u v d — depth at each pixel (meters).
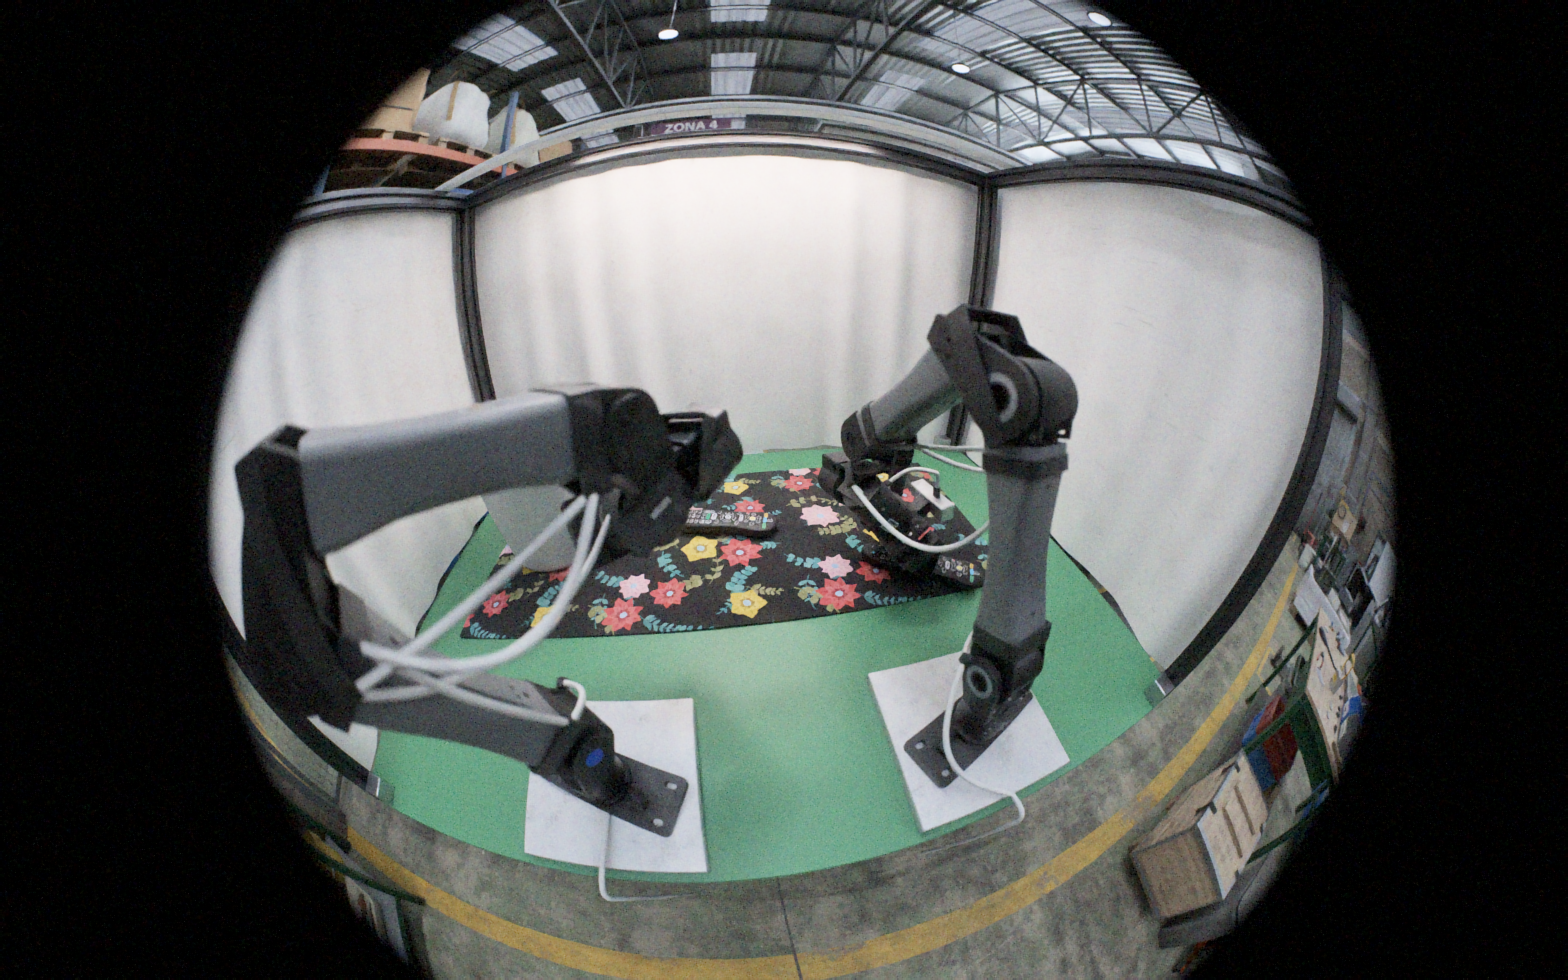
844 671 0.481
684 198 0.585
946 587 0.606
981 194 0.627
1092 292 0.494
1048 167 0.396
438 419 0.114
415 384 0.439
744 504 0.791
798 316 0.812
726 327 0.801
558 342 0.713
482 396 0.682
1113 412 0.523
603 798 0.276
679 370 0.836
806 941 0.605
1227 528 0.299
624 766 0.320
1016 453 0.251
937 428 1.065
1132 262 0.364
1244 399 0.237
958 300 0.836
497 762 0.304
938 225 0.703
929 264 0.771
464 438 0.121
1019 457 0.249
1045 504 0.267
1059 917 0.505
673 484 0.285
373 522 0.084
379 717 0.080
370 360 0.287
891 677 0.453
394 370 0.362
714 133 0.462
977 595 0.595
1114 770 0.938
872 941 0.594
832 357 0.898
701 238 0.656
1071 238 0.479
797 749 0.389
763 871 0.266
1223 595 0.310
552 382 0.761
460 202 0.341
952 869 0.782
